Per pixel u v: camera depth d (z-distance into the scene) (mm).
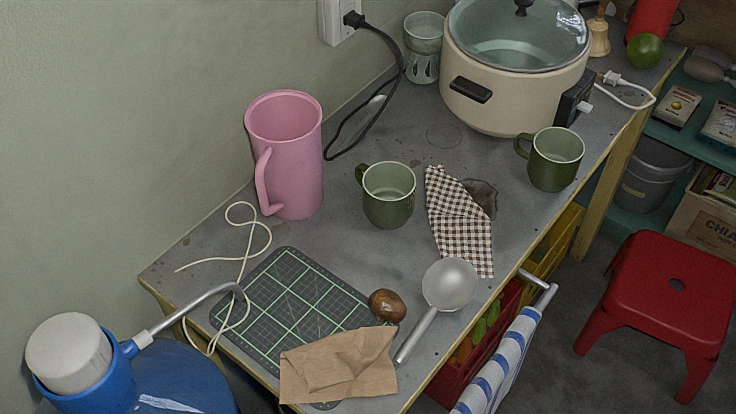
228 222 1062
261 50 980
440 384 1572
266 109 990
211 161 1015
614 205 1941
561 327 1793
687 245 1661
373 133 1193
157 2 783
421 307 961
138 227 955
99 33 739
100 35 741
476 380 945
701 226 1757
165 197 970
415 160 1150
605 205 1719
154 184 937
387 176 1060
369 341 892
